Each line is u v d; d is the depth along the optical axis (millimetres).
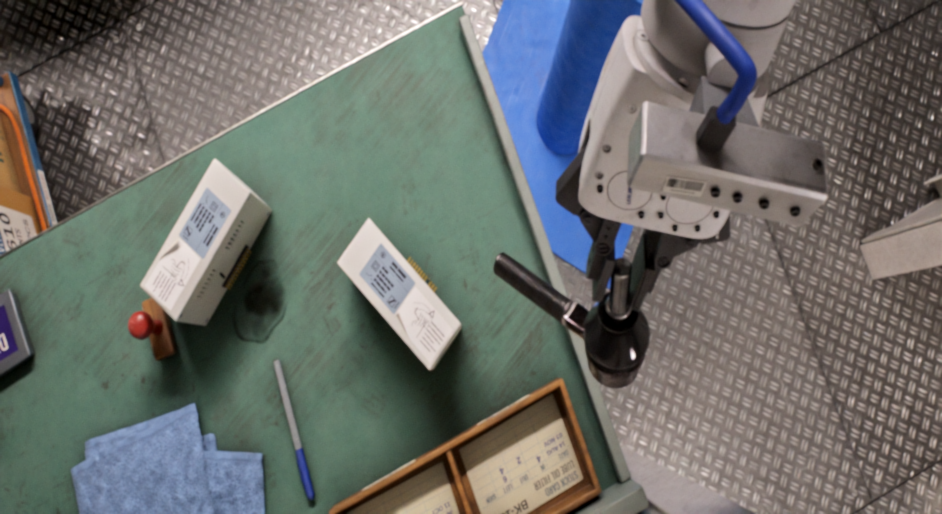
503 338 841
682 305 1765
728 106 282
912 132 1810
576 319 559
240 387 835
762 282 1771
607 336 516
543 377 836
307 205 857
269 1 1847
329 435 830
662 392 1744
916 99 1819
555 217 1776
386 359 839
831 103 1818
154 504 790
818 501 1716
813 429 1734
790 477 1722
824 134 1810
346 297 846
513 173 840
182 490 792
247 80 1826
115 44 1836
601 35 1157
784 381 1746
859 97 1820
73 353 839
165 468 795
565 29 1295
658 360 1752
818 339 1756
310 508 821
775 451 1729
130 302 846
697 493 705
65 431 830
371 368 838
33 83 1826
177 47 1835
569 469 819
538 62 1817
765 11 327
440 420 831
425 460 792
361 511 814
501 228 854
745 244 1781
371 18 1842
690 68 352
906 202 1792
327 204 858
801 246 1780
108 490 794
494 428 824
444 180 860
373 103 870
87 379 836
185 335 842
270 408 833
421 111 869
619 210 438
